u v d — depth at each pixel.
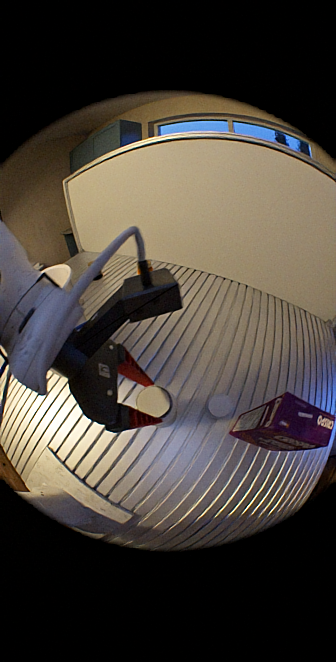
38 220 1.039
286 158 0.156
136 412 0.168
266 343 0.463
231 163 0.308
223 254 0.638
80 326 0.198
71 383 0.126
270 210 0.382
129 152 0.386
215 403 0.333
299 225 0.345
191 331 0.515
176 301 0.114
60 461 0.202
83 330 0.131
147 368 0.446
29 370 0.053
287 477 0.140
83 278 0.059
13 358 0.052
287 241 0.426
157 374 0.426
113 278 0.762
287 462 0.182
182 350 0.469
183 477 0.222
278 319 0.531
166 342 0.490
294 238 0.397
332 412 0.224
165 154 0.367
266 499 0.105
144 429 0.316
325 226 0.259
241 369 0.412
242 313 0.559
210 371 0.418
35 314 0.068
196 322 0.539
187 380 0.416
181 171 0.420
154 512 0.134
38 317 0.063
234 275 0.683
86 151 0.658
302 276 0.475
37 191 0.759
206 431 0.306
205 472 0.226
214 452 0.271
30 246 1.124
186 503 0.159
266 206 0.379
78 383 0.123
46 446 0.220
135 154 0.393
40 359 0.050
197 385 0.393
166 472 0.240
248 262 0.598
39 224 1.084
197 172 0.400
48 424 0.286
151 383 0.258
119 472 0.226
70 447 0.252
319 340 0.444
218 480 0.203
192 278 0.718
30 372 0.054
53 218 1.217
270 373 0.391
